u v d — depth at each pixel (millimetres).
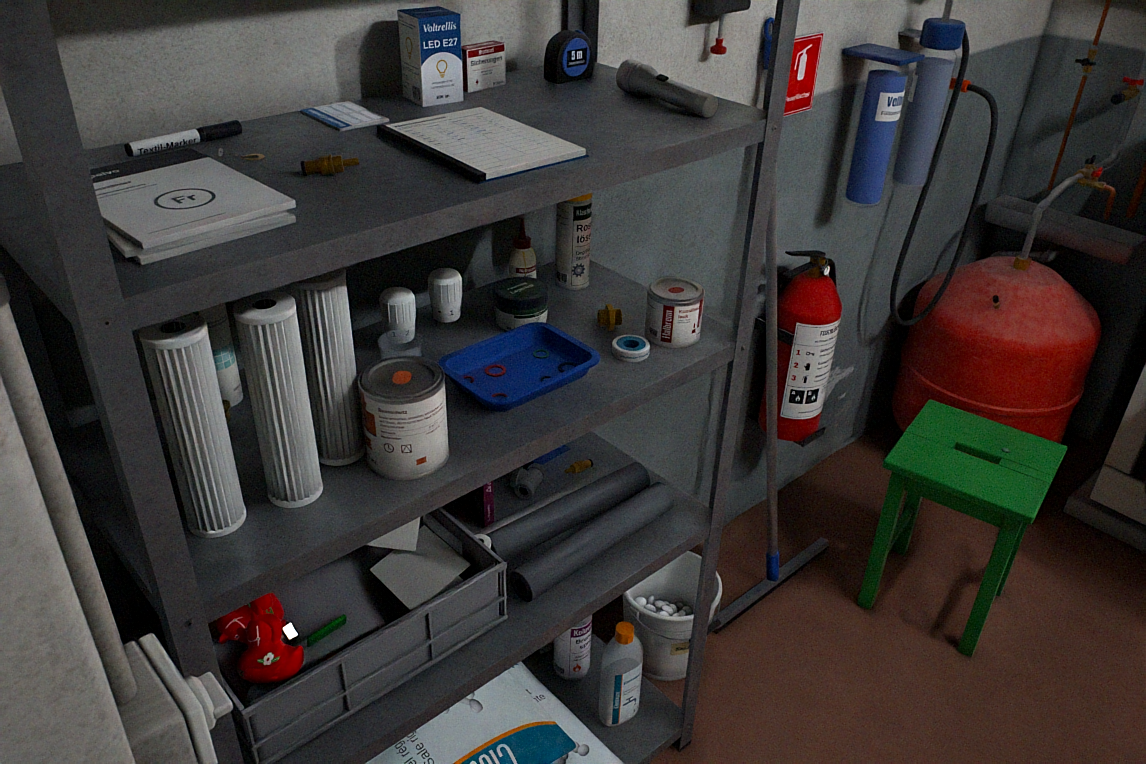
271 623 1203
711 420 2264
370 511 1046
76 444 1139
